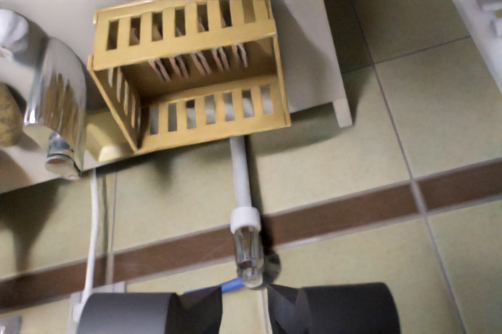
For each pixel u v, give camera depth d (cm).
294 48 58.5
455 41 73.6
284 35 56.9
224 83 60.5
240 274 62.5
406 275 57.5
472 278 55.3
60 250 73.7
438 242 58.6
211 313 16.9
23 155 68.7
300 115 74.3
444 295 55.2
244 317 60.4
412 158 65.2
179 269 66.5
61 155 49.5
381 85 73.2
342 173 67.1
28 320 68.9
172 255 67.8
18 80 58.3
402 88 71.6
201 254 66.6
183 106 59.6
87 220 75.3
